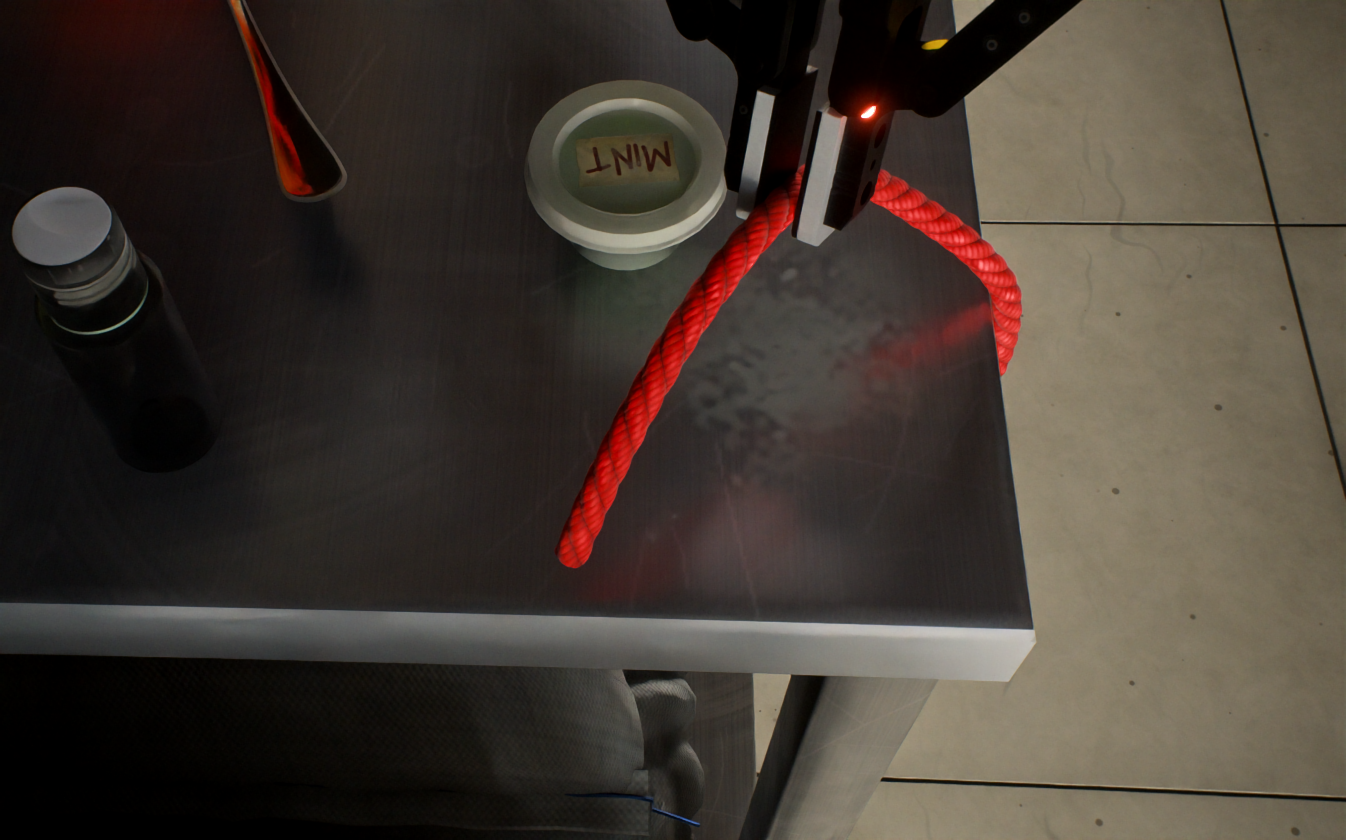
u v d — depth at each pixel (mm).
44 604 419
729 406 441
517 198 483
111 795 889
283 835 1036
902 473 428
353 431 441
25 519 429
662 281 464
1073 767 1242
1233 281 1480
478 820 848
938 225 423
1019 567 413
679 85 505
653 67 509
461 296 464
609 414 441
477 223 478
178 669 825
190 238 479
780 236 472
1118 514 1356
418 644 431
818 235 371
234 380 451
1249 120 1583
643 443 435
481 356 452
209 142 499
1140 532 1347
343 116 503
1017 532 419
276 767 855
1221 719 1259
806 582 412
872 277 462
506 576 415
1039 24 310
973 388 441
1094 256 1500
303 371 452
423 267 470
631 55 513
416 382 448
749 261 361
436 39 519
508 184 486
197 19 528
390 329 459
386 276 469
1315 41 1633
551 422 440
